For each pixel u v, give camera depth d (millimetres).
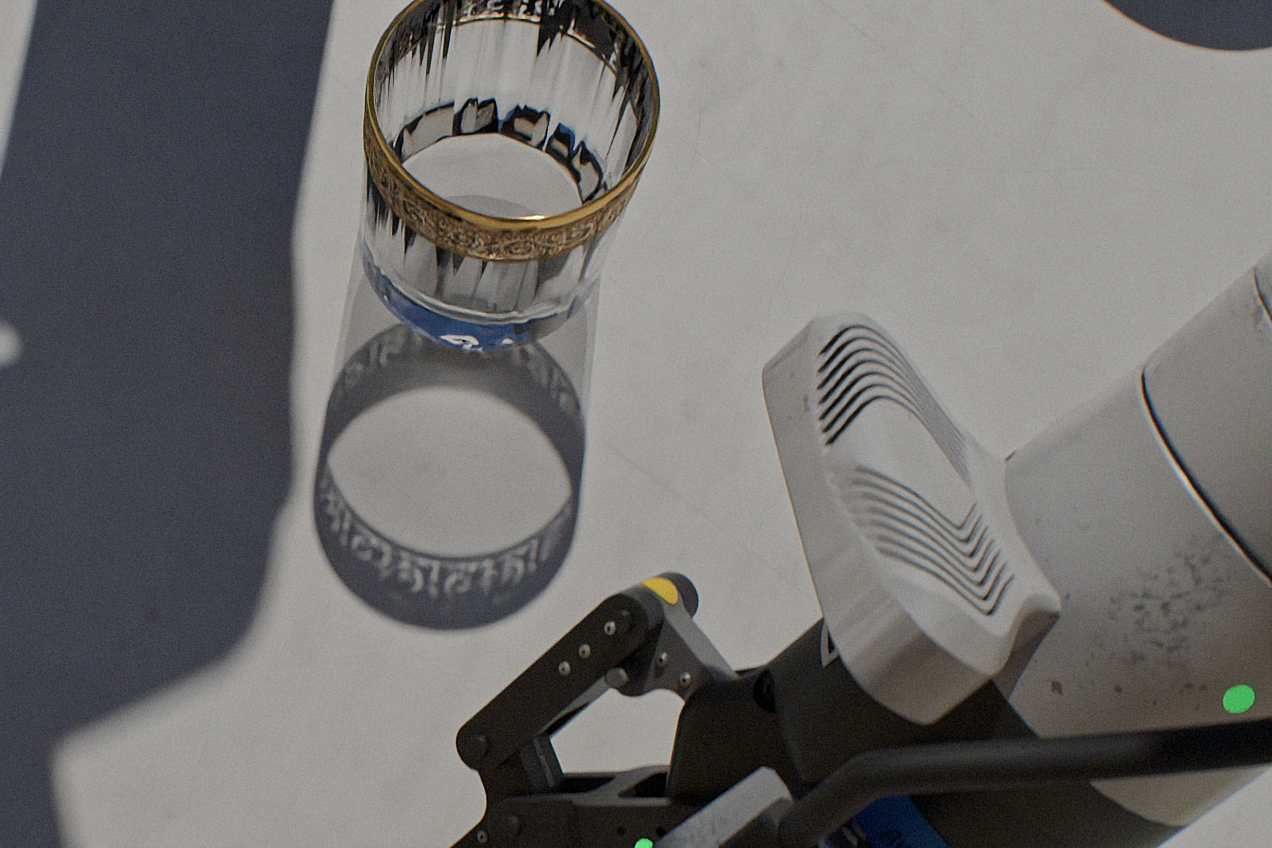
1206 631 356
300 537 617
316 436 625
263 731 602
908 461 368
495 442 623
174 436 626
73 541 619
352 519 618
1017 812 384
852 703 402
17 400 631
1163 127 644
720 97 651
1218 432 351
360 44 659
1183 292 629
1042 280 631
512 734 474
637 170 547
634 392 626
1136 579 360
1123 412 371
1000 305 629
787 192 641
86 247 643
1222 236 634
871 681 349
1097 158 642
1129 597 361
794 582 609
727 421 622
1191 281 630
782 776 437
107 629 612
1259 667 356
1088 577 366
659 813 450
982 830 388
